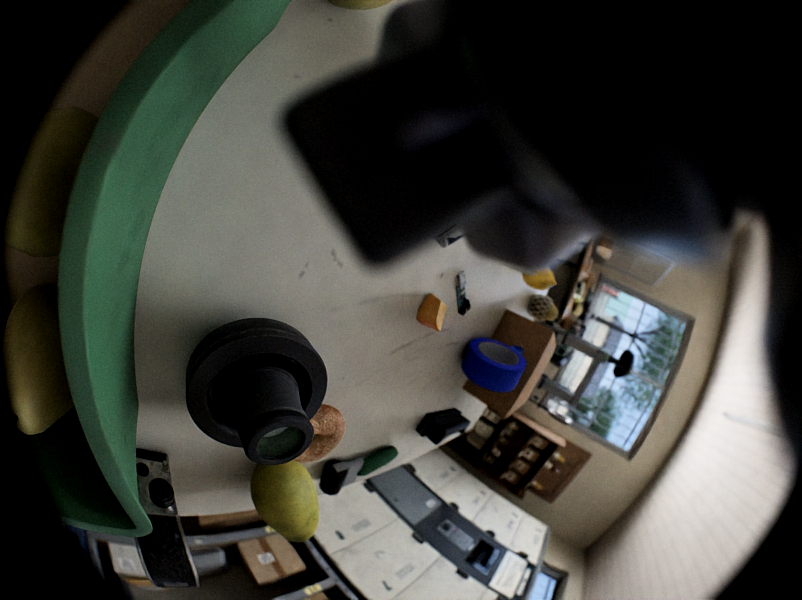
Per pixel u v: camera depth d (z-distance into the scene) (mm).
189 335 115
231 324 119
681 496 679
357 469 296
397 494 1405
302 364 150
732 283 1086
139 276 77
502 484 2075
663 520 676
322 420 208
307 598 421
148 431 91
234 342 109
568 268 2592
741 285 894
